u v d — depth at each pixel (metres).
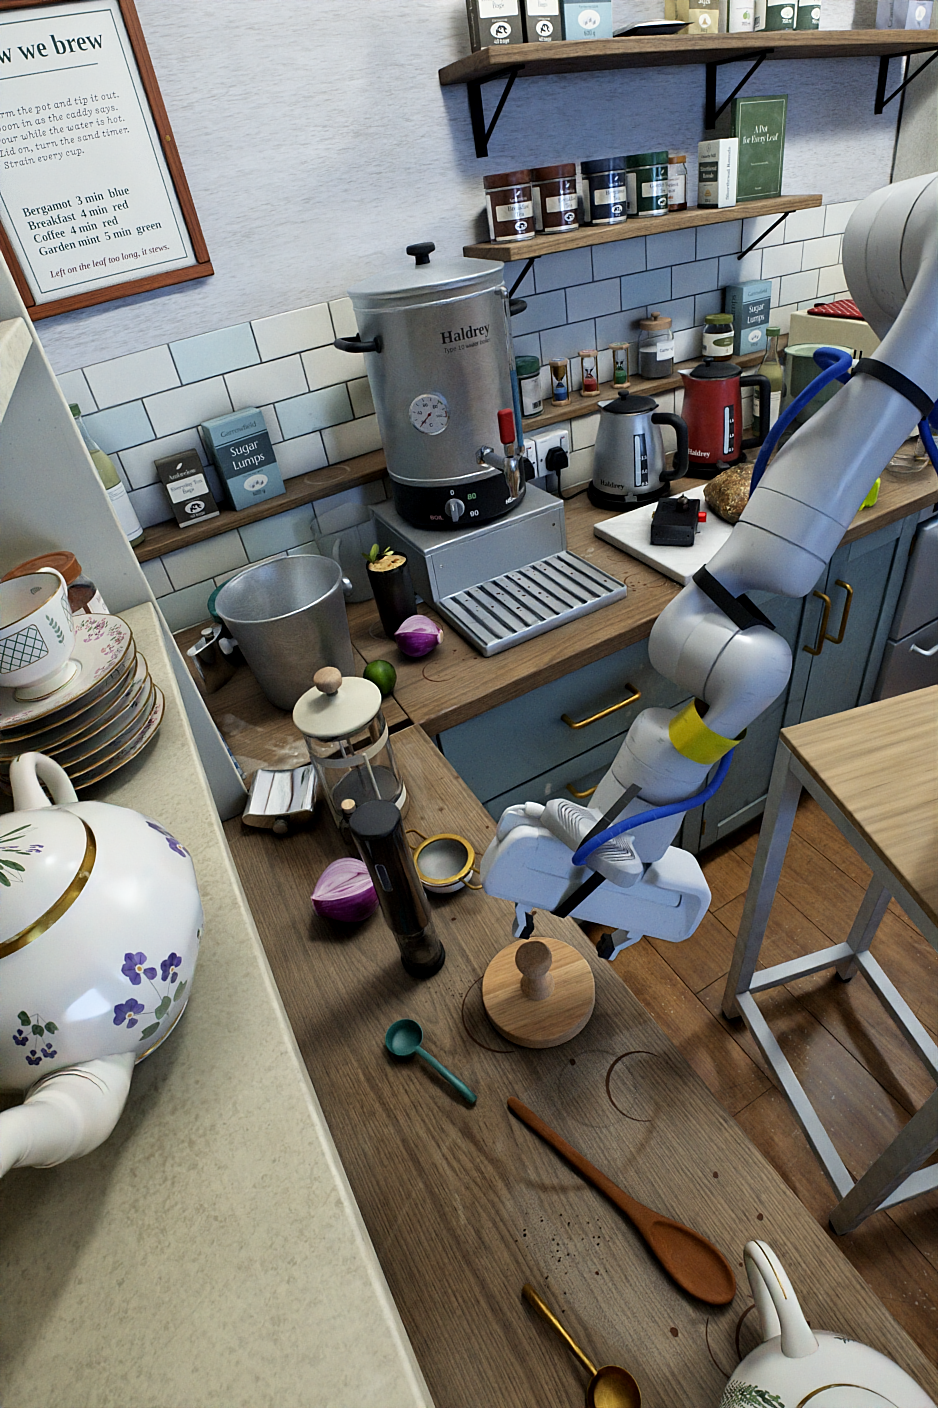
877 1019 1.420
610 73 1.275
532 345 1.500
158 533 1.285
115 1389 0.225
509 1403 0.432
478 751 1.149
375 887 0.617
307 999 0.701
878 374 0.407
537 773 1.251
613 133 1.341
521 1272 0.492
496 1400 0.434
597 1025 0.639
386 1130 0.589
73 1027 0.258
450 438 1.124
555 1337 0.457
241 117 1.051
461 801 0.892
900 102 1.615
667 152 1.292
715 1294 0.457
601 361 1.602
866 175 1.685
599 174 1.252
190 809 0.464
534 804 0.566
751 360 1.674
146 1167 0.286
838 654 1.580
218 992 0.352
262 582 1.110
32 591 0.487
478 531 1.218
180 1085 0.314
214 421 1.236
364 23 1.057
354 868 0.767
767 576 0.462
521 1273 0.492
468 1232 0.518
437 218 1.278
